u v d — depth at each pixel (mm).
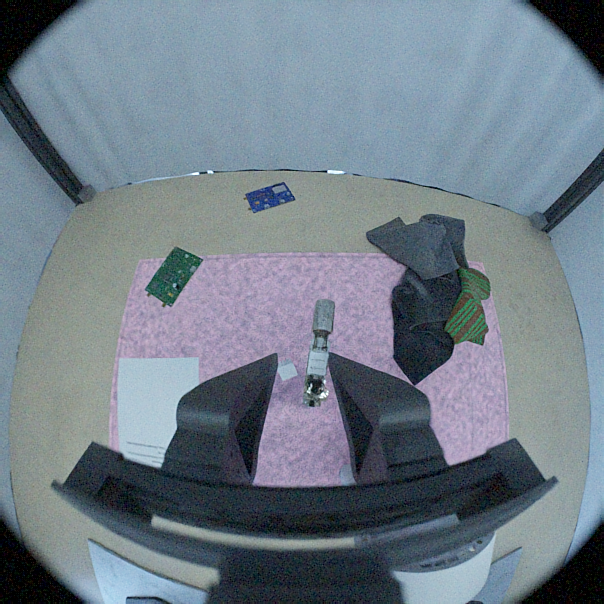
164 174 442
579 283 320
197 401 67
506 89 188
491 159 333
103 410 257
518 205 416
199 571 166
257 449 93
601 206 223
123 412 256
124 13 100
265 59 230
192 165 429
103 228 395
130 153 370
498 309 331
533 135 239
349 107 309
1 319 232
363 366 106
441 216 345
